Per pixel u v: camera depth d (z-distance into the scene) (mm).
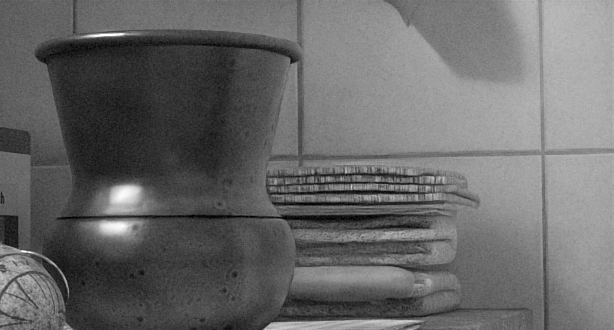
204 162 698
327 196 1134
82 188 713
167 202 690
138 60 687
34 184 1414
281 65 722
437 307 1181
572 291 1301
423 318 1108
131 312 686
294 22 1368
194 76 690
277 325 916
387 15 1349
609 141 1301
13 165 1323
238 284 691
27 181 1346
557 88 1313
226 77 696
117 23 1405
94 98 698
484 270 1318
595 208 1300
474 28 1331
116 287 683
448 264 1326
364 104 1349
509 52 1324
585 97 1307
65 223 704
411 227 1242
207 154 698
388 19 1349
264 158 726
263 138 719
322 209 1149
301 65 1364
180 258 679
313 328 855
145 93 689
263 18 1374
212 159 699
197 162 697
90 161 706
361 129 1349
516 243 1314
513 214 1315
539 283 1307
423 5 1342
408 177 1130
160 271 679
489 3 1330
